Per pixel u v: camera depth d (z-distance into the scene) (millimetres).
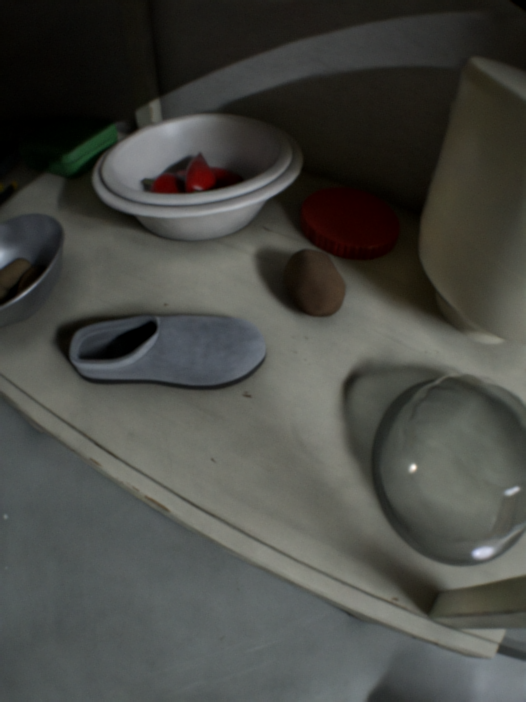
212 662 620
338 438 431
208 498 401
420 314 511
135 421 440
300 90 533
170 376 438
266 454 423
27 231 524
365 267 549
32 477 782
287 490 405
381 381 463
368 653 622
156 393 456
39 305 483
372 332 496
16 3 483
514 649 479
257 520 391
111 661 611
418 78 421
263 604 675
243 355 437
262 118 613
